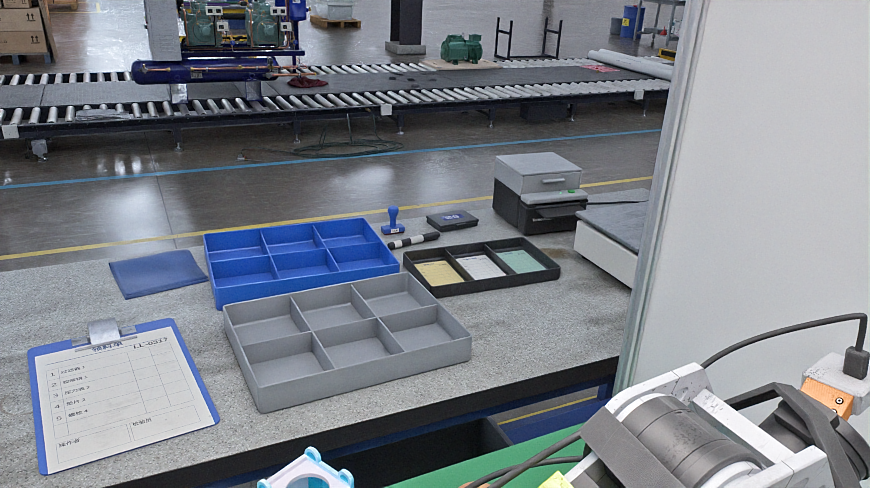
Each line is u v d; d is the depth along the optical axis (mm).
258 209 4105
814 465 303
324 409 1014
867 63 654
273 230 1507
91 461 890
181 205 4103
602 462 340
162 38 5205
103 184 4365
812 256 735
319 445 979
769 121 758
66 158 4803
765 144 767
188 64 5381
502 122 6386
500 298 1356
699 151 852
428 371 1116
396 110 5711
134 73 5241
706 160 845
